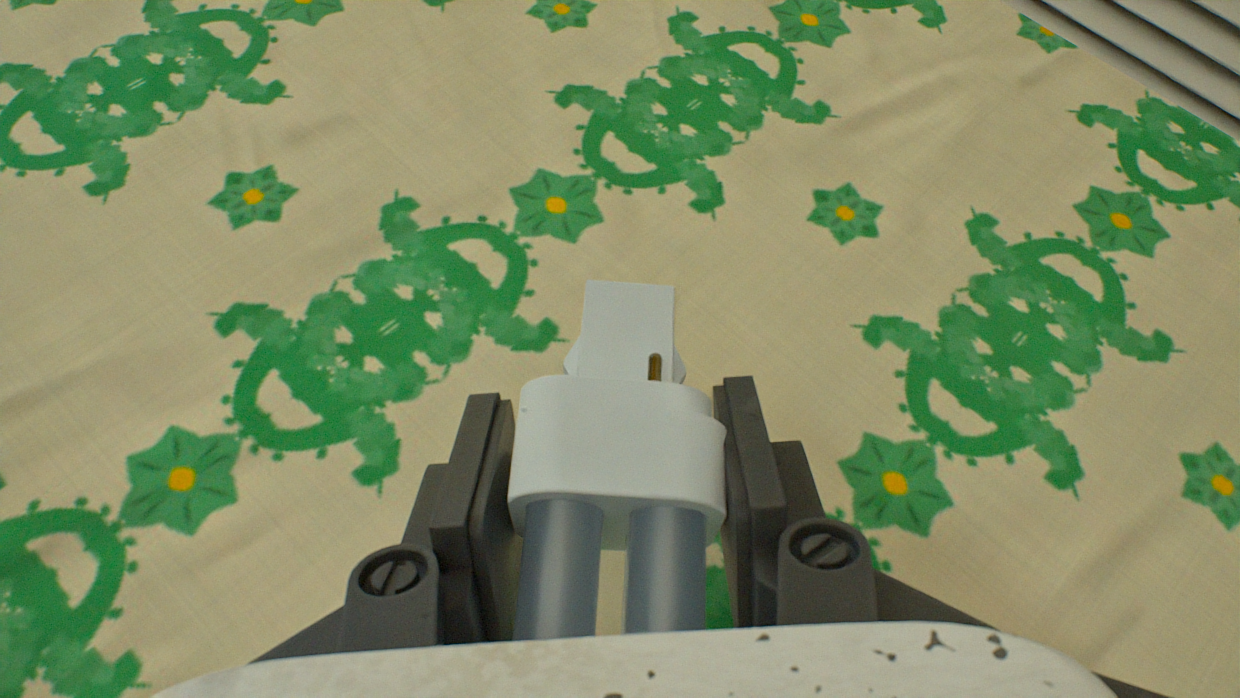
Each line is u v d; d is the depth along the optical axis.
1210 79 0.698
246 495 0.249
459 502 0.130
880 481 0.265
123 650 0.226
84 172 0.303
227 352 0.272
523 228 0.304
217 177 0.306
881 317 0.296
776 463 0.147
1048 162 0.338
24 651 0.225
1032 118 0.350
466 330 0.282
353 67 0.338
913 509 0.261
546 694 0.082
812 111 0.343
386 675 0.086
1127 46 0.722
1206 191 0.336
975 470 0.269
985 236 0.317
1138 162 0.341
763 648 0.086
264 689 0.086
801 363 0.284
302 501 0.250
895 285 0.303
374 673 0.086
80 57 0.330
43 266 0.283
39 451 0.252
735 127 0.336
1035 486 0.268
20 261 0.283
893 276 0.305
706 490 0.134
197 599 0.234
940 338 0.293
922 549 0.255
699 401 0.144
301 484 0.252
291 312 0.281
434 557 0.124
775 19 0.369
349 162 0.314
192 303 0.280
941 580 0.251
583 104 0.336
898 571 0.251
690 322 0.289
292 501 0.249
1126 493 0.269
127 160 0.307
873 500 0.262
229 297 0.282
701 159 0.326
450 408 0.268
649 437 0.136
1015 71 0.363
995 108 0.351
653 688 0.082
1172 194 0.334
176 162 0.308
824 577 0.115
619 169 0.321
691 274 0.299
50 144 0.308
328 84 0.332
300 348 0.274
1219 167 0.343
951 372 0.287
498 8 0.361
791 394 0.278
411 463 0.258
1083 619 0.248
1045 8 0.768
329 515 0.248
